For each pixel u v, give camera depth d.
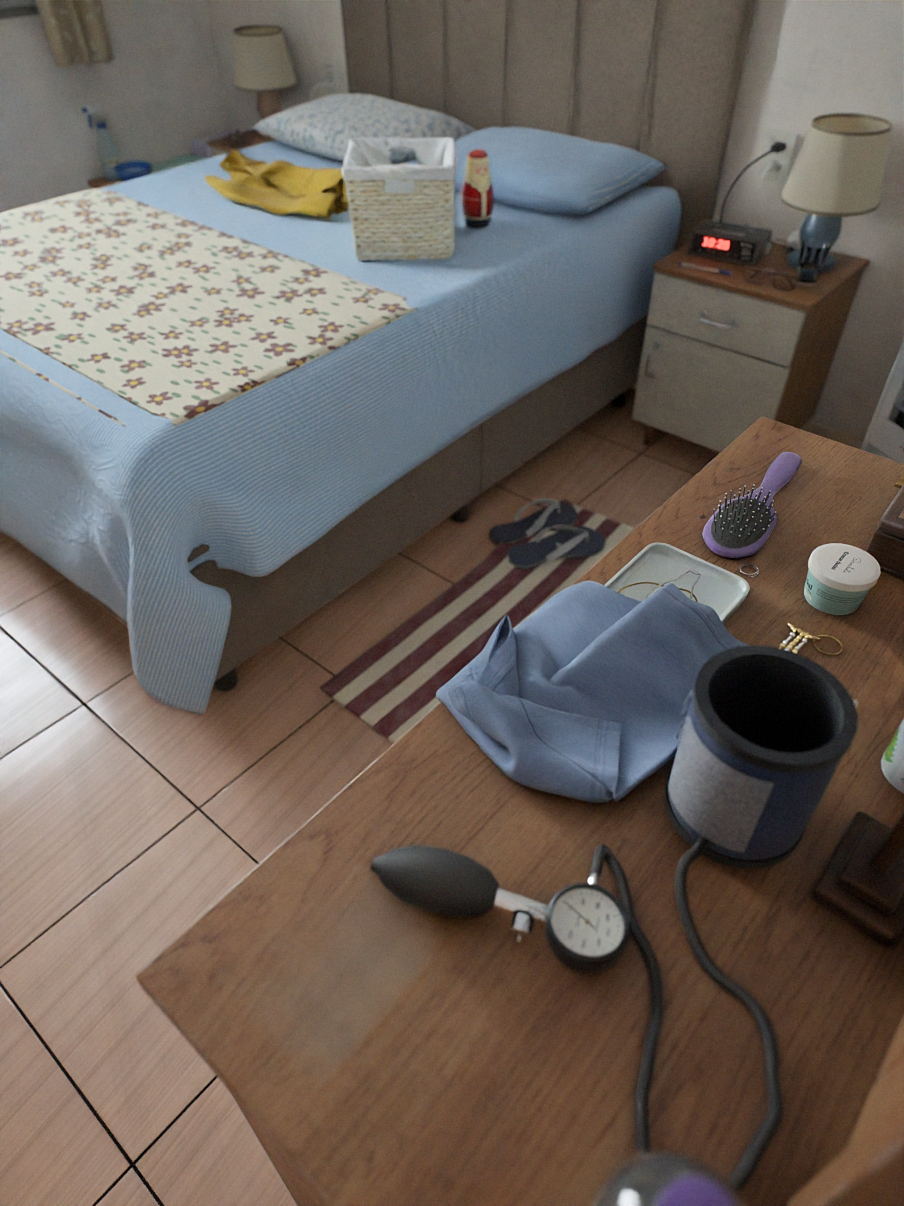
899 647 0.803
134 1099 1.299
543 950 0.590
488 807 0.678
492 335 1.987
